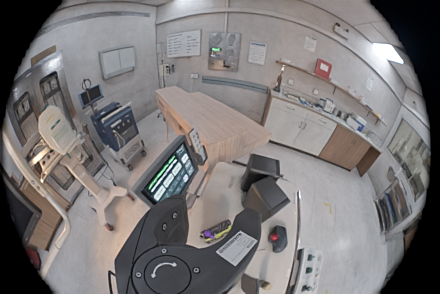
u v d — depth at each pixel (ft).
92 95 2.947
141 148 5.368
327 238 2.836
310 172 5.538
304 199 4.368
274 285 0.787
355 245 1.972
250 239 0.227
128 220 3.337
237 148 2.777
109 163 5.135
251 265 1.044
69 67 1.842
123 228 3.061
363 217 2.852
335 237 2.741
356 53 2.111
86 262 1.404
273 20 3.641
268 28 4.126
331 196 4.319
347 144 4.649
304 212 3.912
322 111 4.913
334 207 3.837
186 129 2.749
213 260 0.174
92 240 2.222
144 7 3.330
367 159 4.632
